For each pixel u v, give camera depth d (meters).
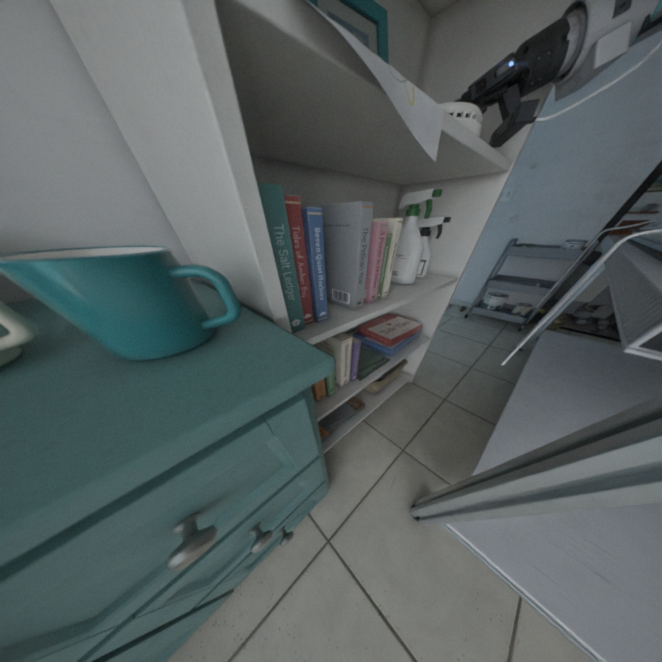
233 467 0.179
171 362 0.154
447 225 0.609
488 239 1.720
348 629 0.443
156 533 0.156
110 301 0.117
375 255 0.372
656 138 1.042
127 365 0.151
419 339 0.860
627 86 1.023
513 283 1.490
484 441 0.825
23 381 0.136
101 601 0.156
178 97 0.137
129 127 0.231
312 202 0.474
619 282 0.284
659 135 1.033
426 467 0.737
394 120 0.236
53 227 0.276
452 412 0.952
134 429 0.104
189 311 0.156
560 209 1.374
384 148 0.323
